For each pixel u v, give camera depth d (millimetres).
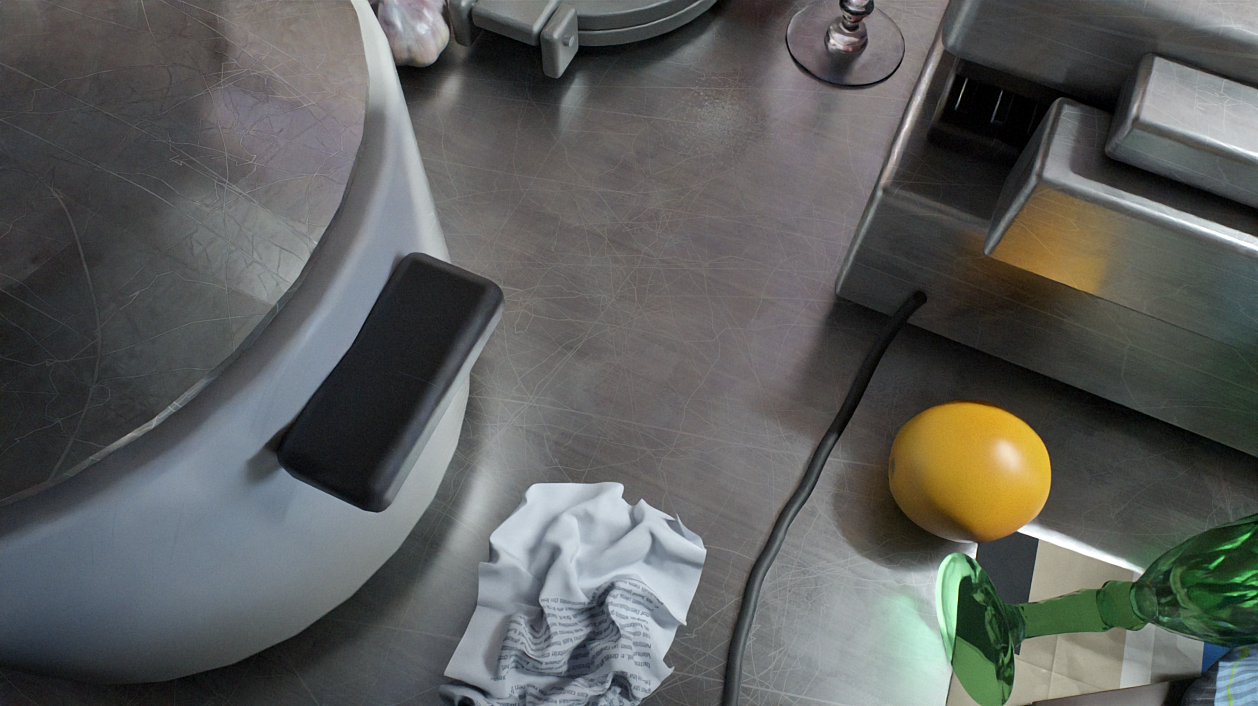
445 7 549
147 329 228
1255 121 312
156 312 229
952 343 482
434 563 426
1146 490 447
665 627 414
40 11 256
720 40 576
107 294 226
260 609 334
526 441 454
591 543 426
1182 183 331
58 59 249
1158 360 409
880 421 462
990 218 390
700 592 422
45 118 240
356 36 282
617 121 545
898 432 423
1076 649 412
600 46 572
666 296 492
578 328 483
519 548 427
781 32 580
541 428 457
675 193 523
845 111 551
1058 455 455
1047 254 362
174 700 398
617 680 393
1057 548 433
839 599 422
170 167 238
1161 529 439
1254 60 314
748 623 410
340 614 415
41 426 219
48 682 400
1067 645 413
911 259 424
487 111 547
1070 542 435
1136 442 458
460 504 439
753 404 465
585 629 406
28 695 398
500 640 402
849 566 429
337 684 402
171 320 230
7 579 234
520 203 518
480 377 469
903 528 437
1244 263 324
